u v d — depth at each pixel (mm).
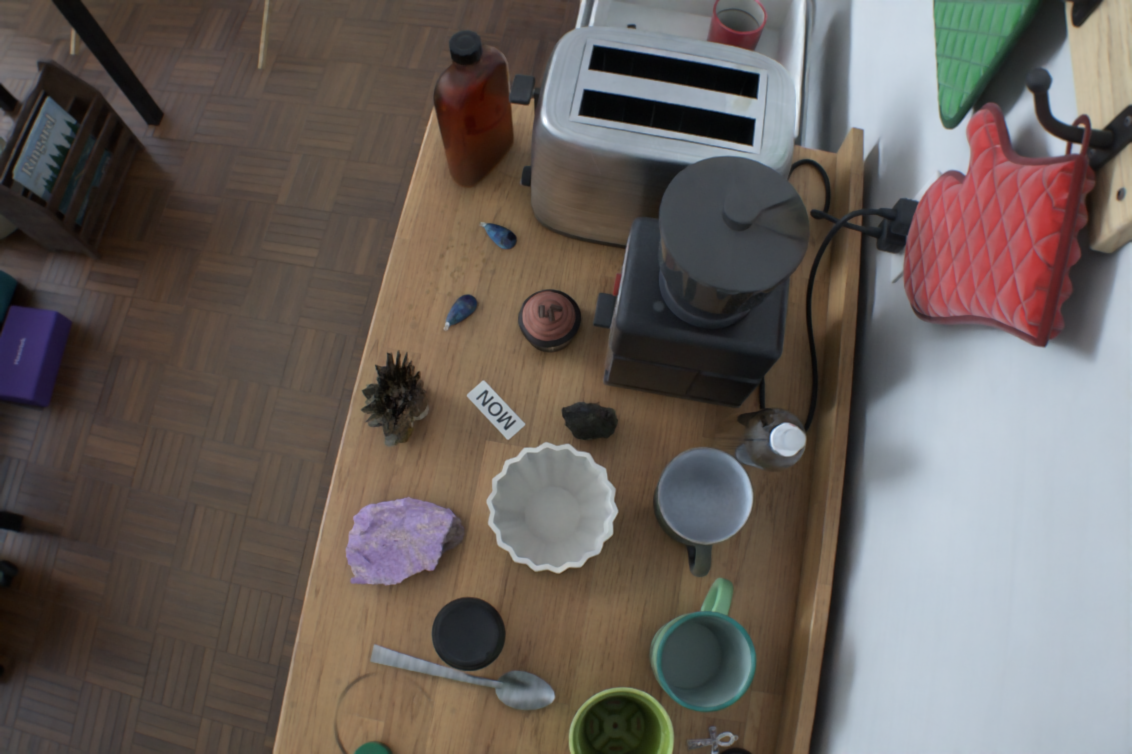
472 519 820
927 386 655
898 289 764
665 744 691
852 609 732
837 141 1092
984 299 474
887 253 813
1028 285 417
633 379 815
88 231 1792
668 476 806
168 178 1934
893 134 842
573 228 877
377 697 767
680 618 693
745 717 768
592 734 760
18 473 1712
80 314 1827
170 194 1922
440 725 761
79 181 1725
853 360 875
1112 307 402
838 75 1134
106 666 1598
